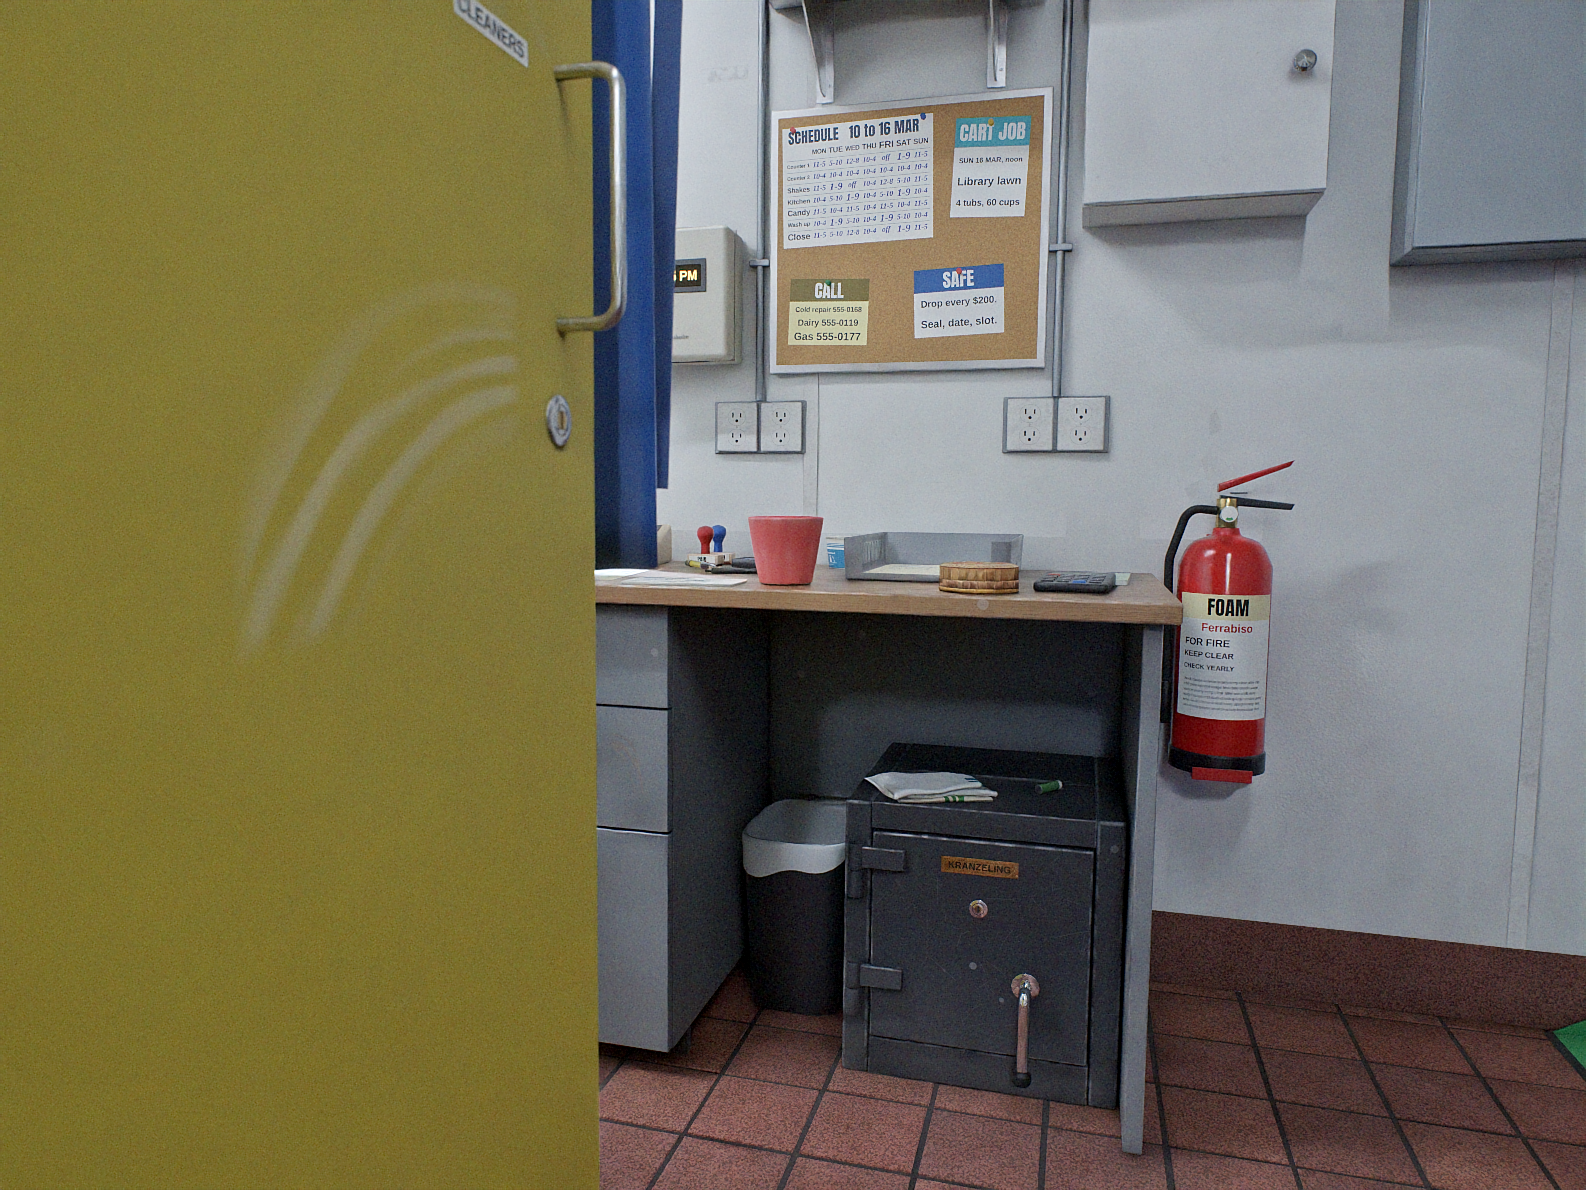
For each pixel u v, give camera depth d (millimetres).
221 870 347
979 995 1530
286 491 369
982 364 1891
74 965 296
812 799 2057
